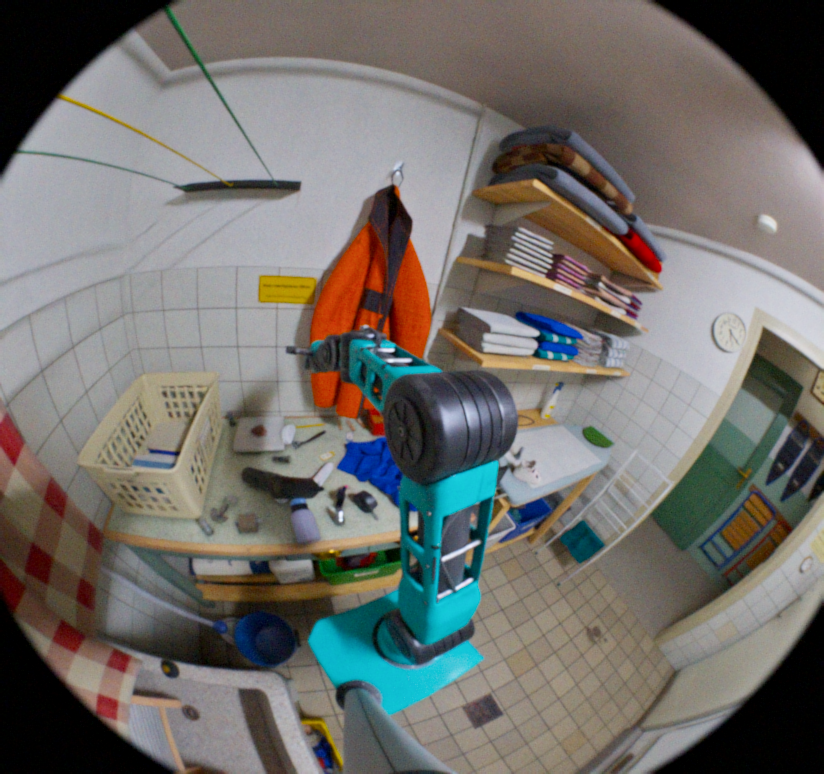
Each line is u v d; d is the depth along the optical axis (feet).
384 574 3.492
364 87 1.514
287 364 3.060
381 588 3.451
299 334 2.927
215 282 2.228
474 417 0.648
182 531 1.522
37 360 0.535
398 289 2.720
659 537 5.108
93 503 1.064
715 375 2.622
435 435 0.603
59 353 0.805
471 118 2.032
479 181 2.580
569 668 2.247
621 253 2.683
